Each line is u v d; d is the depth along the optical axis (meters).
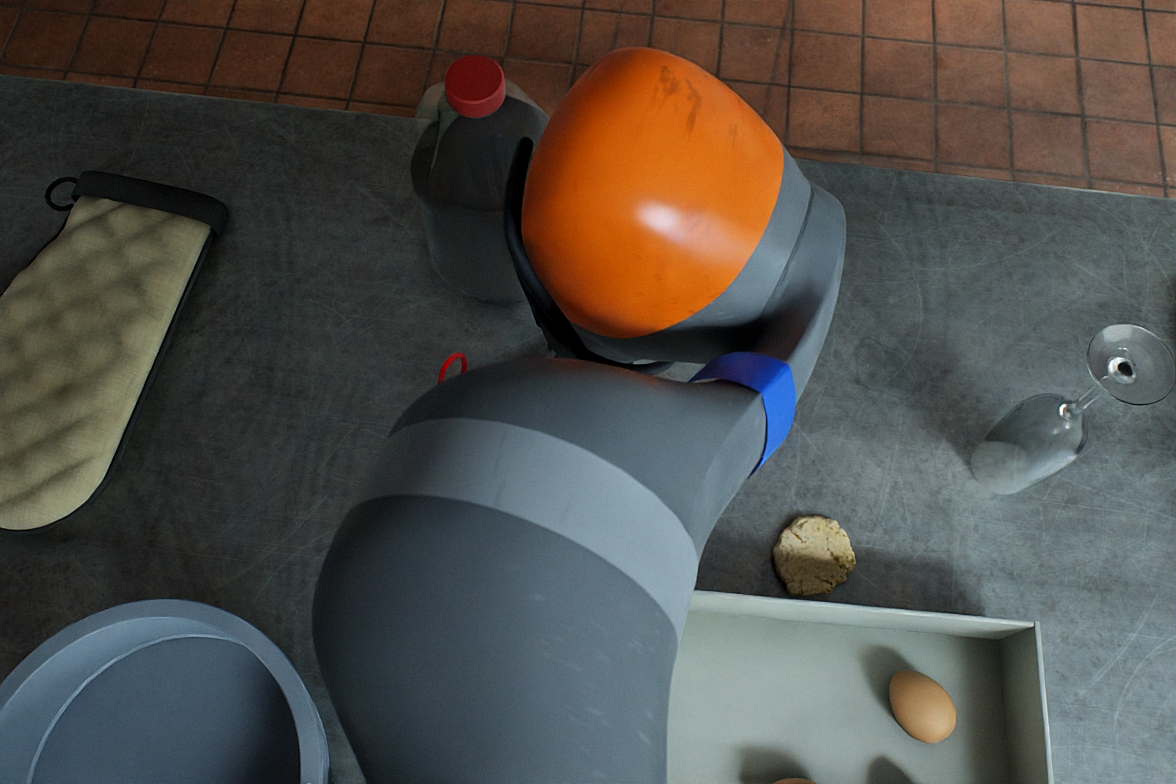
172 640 0.785
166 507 0.828
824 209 0.458
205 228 0.901
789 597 0.799
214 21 2.194
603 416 0.342
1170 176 2.037
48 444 0.809
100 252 0.878
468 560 0.308
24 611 0.795
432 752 0.293
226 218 0.920
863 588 0.802
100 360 0.839
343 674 0.319
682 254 0.419
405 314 0.897
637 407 0.351
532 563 0.307
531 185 0.435
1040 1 2.215
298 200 0.944
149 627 0.742
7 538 0.818
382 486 0.339
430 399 0.360
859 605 0.728
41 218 0.936
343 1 2.216
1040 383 0.871
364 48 2.165
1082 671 0.777
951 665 0.775
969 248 0.924
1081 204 0.942
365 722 0.313
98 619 0.714
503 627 0.299
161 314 0.862
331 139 0.971
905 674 0.743
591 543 0.317
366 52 2.161
